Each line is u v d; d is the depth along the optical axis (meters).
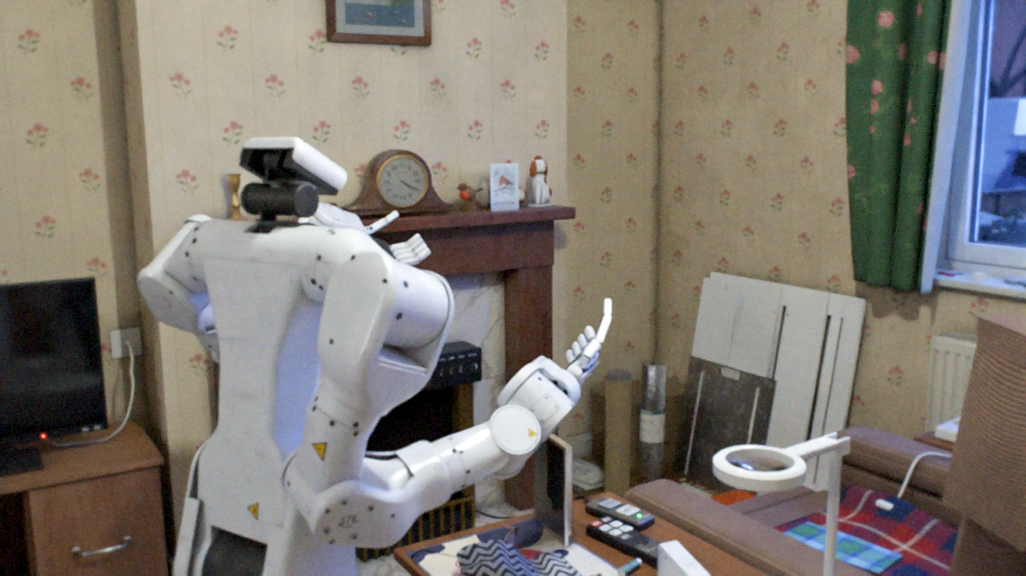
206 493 1.298
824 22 3.070
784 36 3.220
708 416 3.547
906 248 2.710
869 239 2.806
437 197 2.811
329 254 1.162
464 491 3.088
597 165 3.688
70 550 2.426
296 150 1.217
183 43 2.513
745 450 1.299
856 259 2.916
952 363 2.656
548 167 3.206
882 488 2.159
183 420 2.655
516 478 3.179
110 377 2.816
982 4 2.768
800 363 3.204
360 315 1.088
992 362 1.296
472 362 2.969
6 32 2.542
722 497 3.272
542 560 1.571
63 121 2.649
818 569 1.557
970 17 2.795
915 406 2.916
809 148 3.176
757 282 3.401
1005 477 1.279
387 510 1.184
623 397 3.173
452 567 1.566
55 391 2.467
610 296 3.816
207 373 2.674
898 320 2.939
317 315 1.245
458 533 1.700
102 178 2.726
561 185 3.245
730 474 1.216
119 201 2.760
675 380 3.894
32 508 2.362
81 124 2.676
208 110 2.573
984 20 2.782
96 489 2.441
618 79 3.684
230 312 1.260
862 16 2.806
